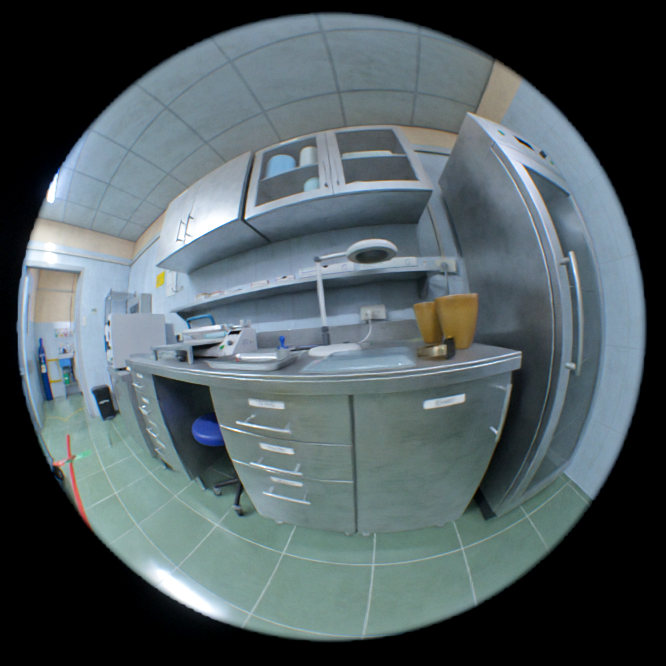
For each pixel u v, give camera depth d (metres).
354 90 0.484
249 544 0.337
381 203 0.693
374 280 0.862
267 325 1.038
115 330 0.646
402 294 0.893
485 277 0.585
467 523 0.308
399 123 0.783
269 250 1.028
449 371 0.313
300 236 0.988
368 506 0.378
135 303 1.238
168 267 0.947
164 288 1.274
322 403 0.395
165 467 0.669
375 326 0.906
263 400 0.423
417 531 0.387
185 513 0.379
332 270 0.807
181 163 0.809
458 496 0.319
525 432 0.294
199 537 0.265
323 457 0.399
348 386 0.353
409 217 0.801
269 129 0.823
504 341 0.494
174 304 1.231
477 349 0.395
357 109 0.684
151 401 0.576
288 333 0.994
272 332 1.012
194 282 1.167
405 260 0.742
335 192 0.624
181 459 0.571
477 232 0.561
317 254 0.972
